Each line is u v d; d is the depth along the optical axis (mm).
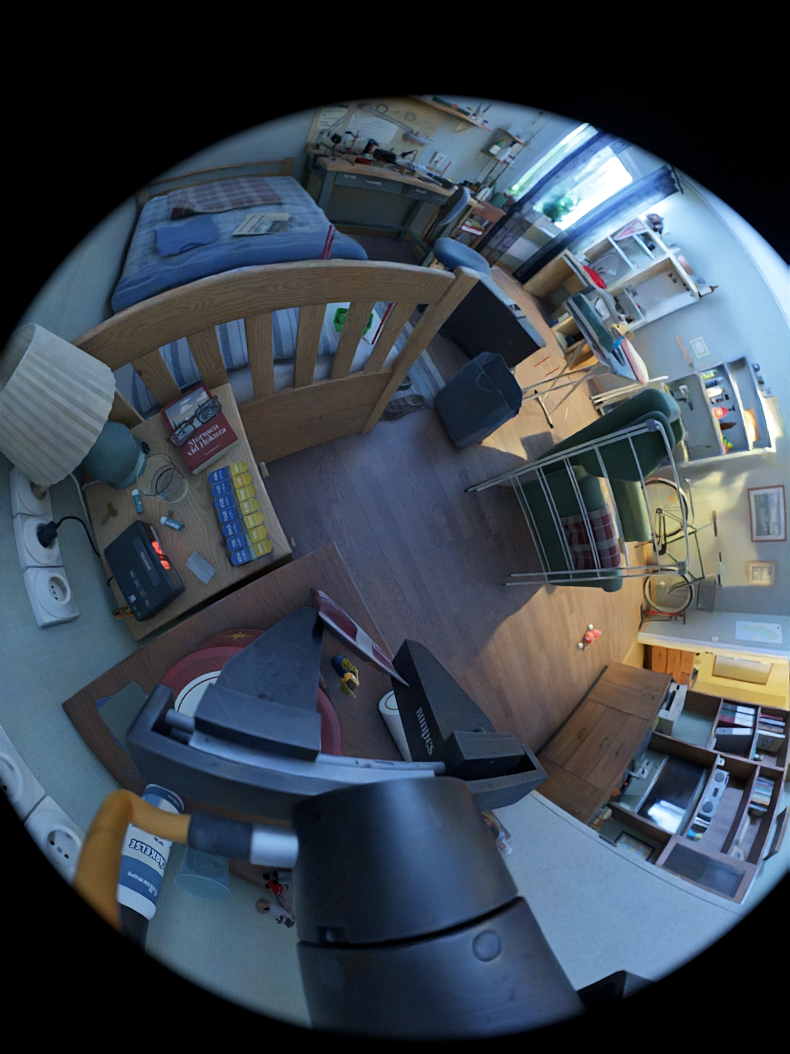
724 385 1086
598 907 167
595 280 1250
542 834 405
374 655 128
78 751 90
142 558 280
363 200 669
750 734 688
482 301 999
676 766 1049
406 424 1225
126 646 284
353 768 61
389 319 447
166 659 179
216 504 368
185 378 352
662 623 2559
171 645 183
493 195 654
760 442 1013
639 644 2741
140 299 223
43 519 123
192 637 195
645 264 889
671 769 1057
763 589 1406
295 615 115
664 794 930
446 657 1331
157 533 331
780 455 858
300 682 80
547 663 1726
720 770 705
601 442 818
